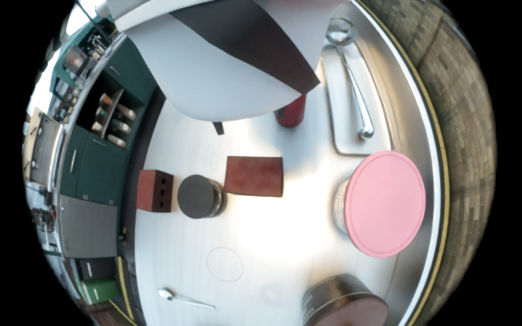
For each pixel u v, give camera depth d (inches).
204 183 8.32
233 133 11.24
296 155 9.92
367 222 5.10
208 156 11.05
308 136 10.16
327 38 11.84
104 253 30.04
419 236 4.88
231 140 11.10
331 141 9.76
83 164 28.26
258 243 8.65
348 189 5.65
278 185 7.56
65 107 176.63
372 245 4.71
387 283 5.71
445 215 24.25
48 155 16.73
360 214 5.28
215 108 2.15
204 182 8.34
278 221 8.88
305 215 8.70
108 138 42.26
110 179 40.08
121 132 54.62
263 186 7.68
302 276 7.47
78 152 26.10
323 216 8.46
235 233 9.07
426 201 5.11
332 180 9.01
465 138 19.30
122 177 46.62
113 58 32.75
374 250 4.60
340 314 3.58
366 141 9.15
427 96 38.53
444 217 24.22
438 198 4.33
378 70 10.81
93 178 32.38
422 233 4.70
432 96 37.35
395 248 4.32
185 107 2.19
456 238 15.60
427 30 23.01
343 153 8.93
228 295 7.67
